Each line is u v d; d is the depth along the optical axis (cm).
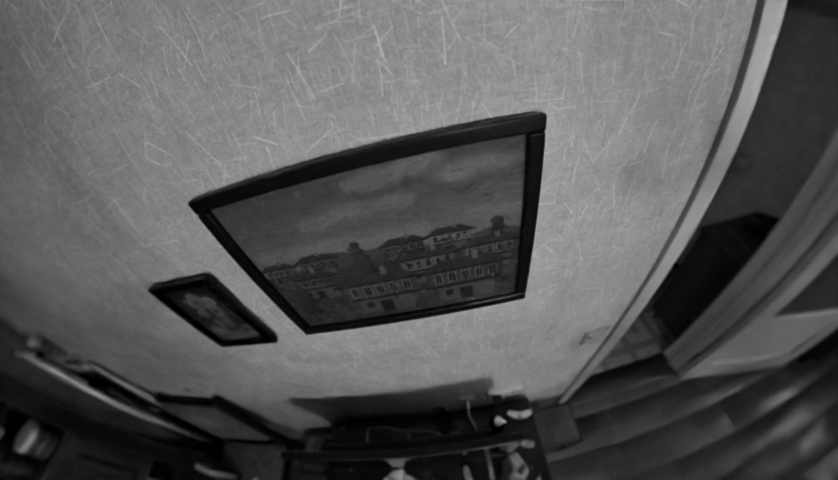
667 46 22.4
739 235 103.8
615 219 39.8
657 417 118.5
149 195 30.2
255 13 19.4
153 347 60.8
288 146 28.5
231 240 34.6
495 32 22.4
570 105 27.4
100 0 14.9
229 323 50.0
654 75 24.7
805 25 57.6
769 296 73.4
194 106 24.0
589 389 143.4
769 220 98.2
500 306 53.7
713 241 108.2
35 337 54.6
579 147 31.0
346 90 25.2
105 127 23.2
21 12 12.1
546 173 33.4
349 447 72.1
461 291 46.9
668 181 35.2
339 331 55.9
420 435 98.9
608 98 26.8
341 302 46.7
